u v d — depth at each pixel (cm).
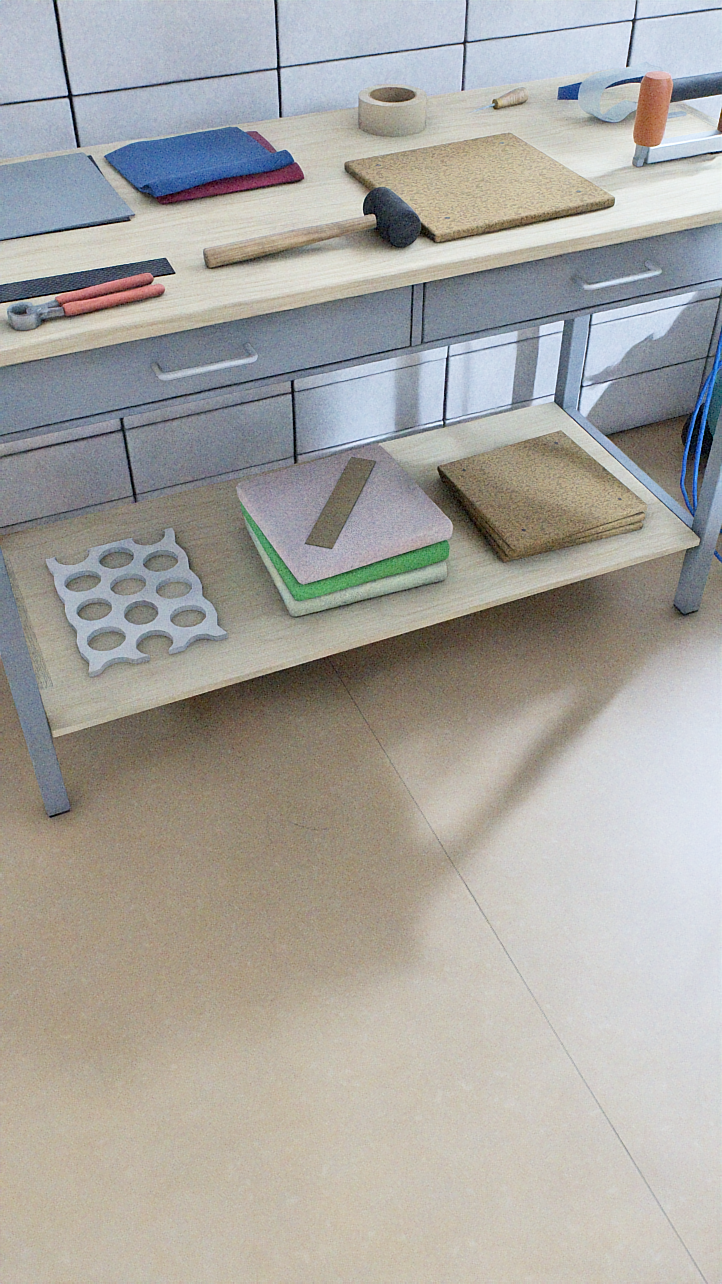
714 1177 152.7
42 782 190.6
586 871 188.9
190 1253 145.8
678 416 291.3
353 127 193.4
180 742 209.8
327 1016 169.9
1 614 166.0
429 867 189.5
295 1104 160.1
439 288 161.3
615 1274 144.0
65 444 225.6
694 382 285.4
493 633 231.5
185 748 208.8
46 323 142.6
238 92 196.5
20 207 167.4
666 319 268.5
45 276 152.2
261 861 190.4
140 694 190.8
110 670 195.0
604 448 245.0
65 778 203.6
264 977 174.6
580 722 213.4
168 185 168.2
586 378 270.0
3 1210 149.7
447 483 231.5
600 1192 151.3
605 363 269.4
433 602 207.9
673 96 173.9
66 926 181.2
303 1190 151.5
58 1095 161.0
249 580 212.4
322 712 215.4
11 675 173.8
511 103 200.2
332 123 194.9
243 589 210.6
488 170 175.4
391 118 188.2
